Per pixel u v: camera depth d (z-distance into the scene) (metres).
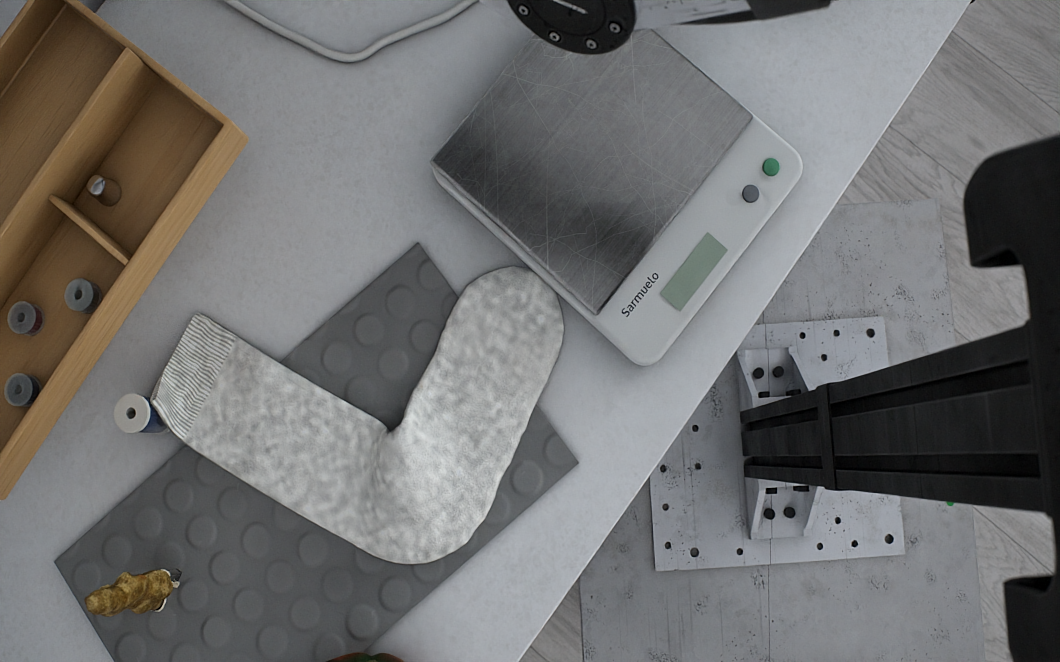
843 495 0.846
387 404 0.612
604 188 0.595
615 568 0.861
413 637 0.594
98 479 0.623
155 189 0.573
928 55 0.622
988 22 1.389
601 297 0.586
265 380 0.612
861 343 0.863
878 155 1.373
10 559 0.620
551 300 0.611
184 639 0.600
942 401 0.366
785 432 0.667
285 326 0.628
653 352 0.586
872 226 0.887
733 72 0.630
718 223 0.594
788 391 0.824
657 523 0.854
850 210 0.890
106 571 0.610
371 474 0.596
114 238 0.571
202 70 0.658
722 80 0.630
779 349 0.860
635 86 0.603
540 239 0.594
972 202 0.263
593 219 0.593
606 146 0.599
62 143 0.537
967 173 1.360
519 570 0.595
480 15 0.648
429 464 0.584
